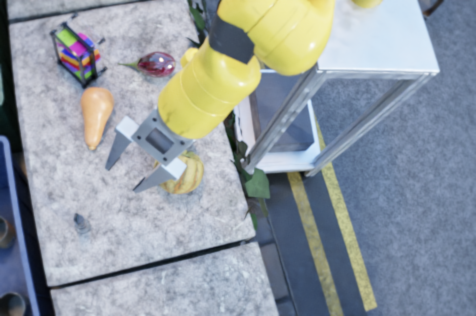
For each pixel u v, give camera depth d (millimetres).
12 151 1313
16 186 1040
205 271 919
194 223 944
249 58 433
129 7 1064
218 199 968
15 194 971
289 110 1311
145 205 935
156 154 609
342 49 1118
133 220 921
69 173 921
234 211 967
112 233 905
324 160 1841
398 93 1297
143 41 1043
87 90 918
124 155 954
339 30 1134
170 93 515
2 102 1028
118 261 892
